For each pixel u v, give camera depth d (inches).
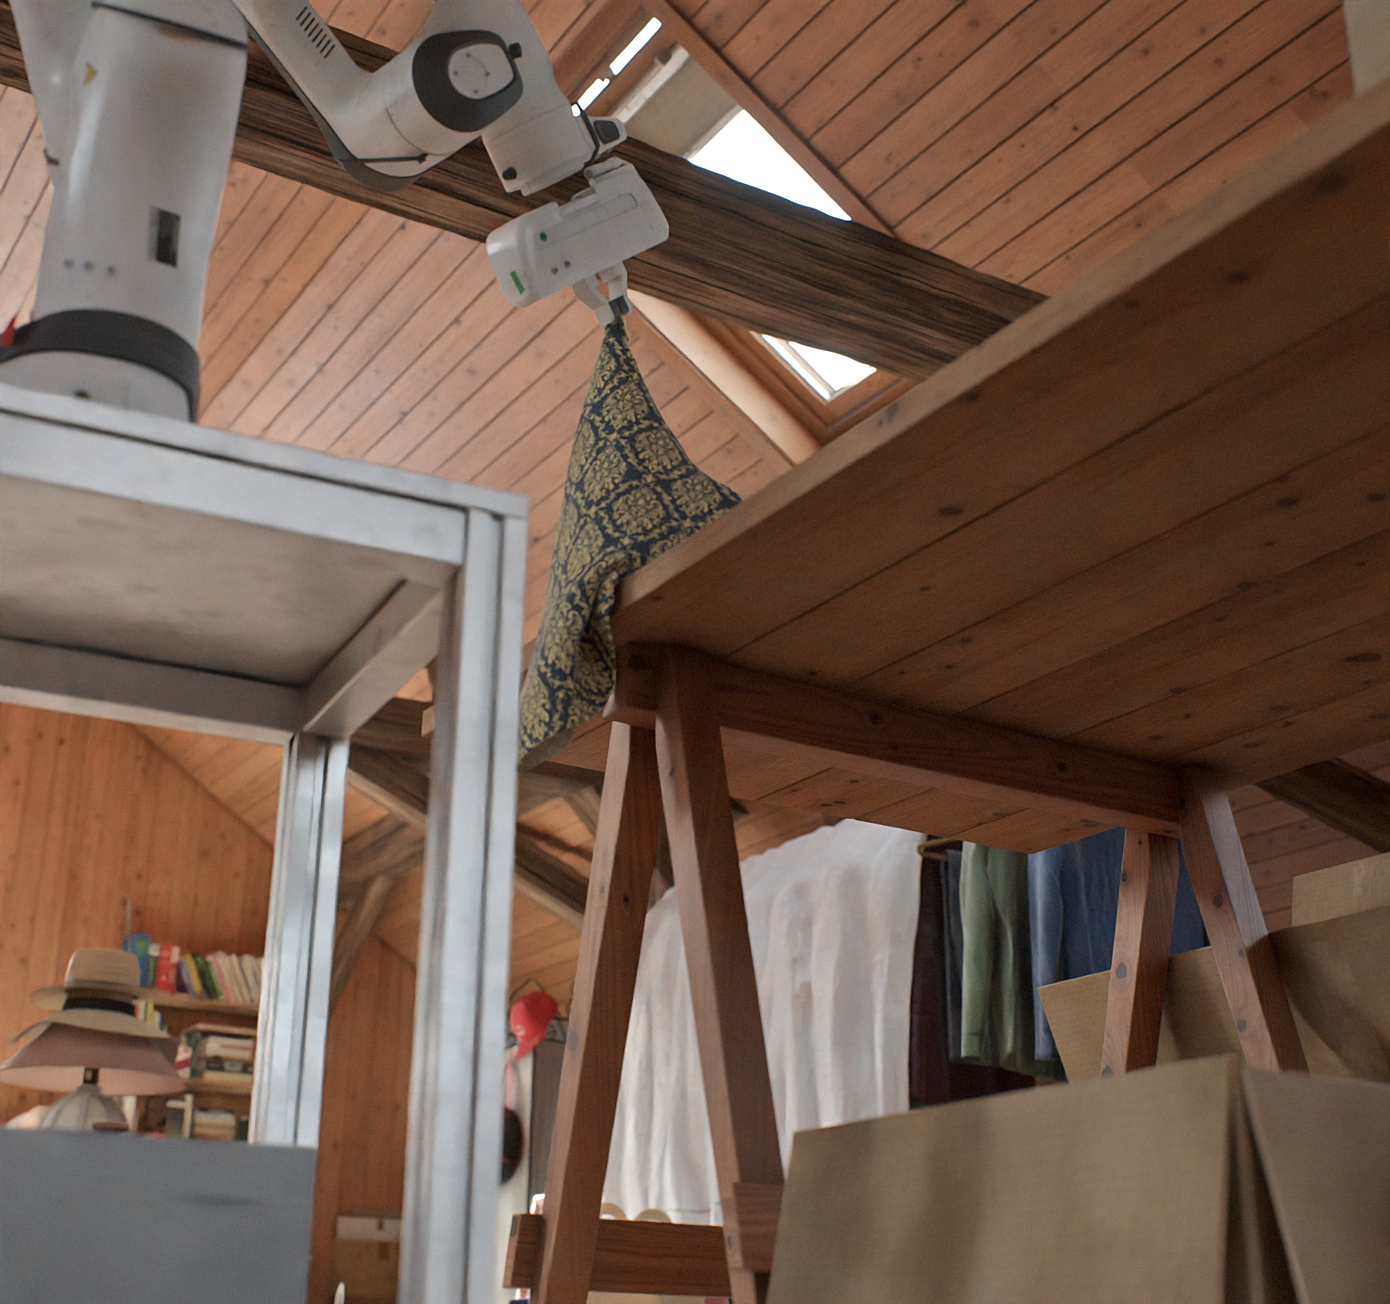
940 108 167.48
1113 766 76.39
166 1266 40.12
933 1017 181.95
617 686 65.96
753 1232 54.25
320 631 53.84
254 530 43.91
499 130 69.14
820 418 209.71
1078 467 53.23
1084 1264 40.72
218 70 50.85
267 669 56.75
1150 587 61.00
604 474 66.82
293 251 221.51
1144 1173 40.23
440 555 45.47
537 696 63.30
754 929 203.30
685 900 61.50
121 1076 210.73
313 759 57.31
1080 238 169.91
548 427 224.75
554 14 180.94
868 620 63.95
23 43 54.59
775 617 63.83
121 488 42.48
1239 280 44.23
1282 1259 38.47
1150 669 67.83
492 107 66.90
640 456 67.20
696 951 60.31
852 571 60.17
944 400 49.97
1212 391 49.15
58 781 330.45
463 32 66.97
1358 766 199.25
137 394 48.59
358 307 226.22
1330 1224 38.43
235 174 207.31
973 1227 44.20
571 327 210.54
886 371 148.38
